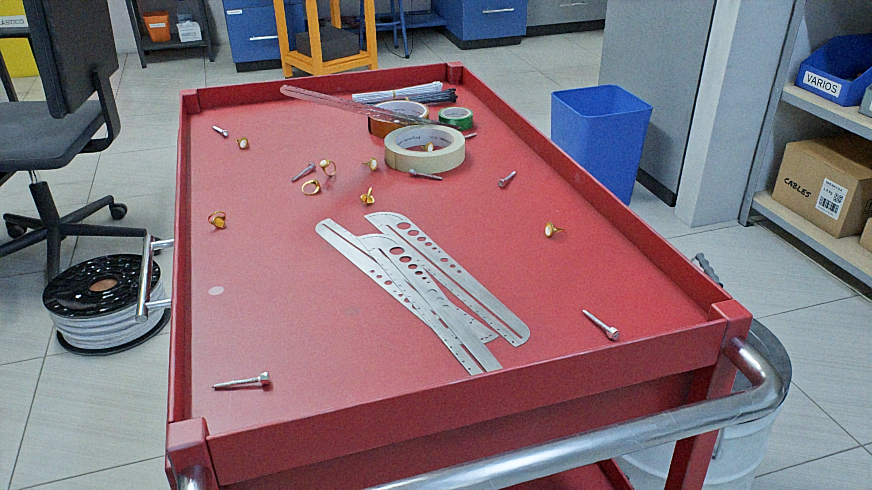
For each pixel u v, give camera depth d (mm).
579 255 676
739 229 2328
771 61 2079
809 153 2088
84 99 1839
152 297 1850
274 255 682
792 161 2149
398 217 743
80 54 1810
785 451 1510
